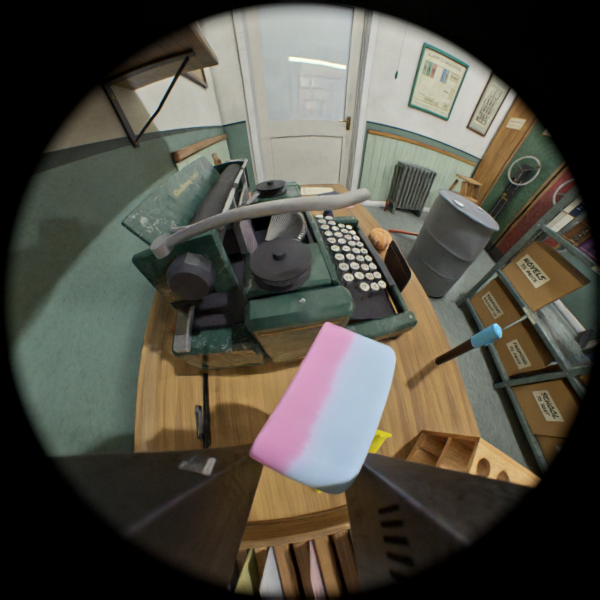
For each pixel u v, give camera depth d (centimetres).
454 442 11.6
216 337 17.5
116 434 14.8
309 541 8.8
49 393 8.1
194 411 20.6
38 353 8.0
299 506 13.2
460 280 126.3
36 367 7.5
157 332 27.9
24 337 6.9
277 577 6.3
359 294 26.4
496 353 73.8
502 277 65.8
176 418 19.5
